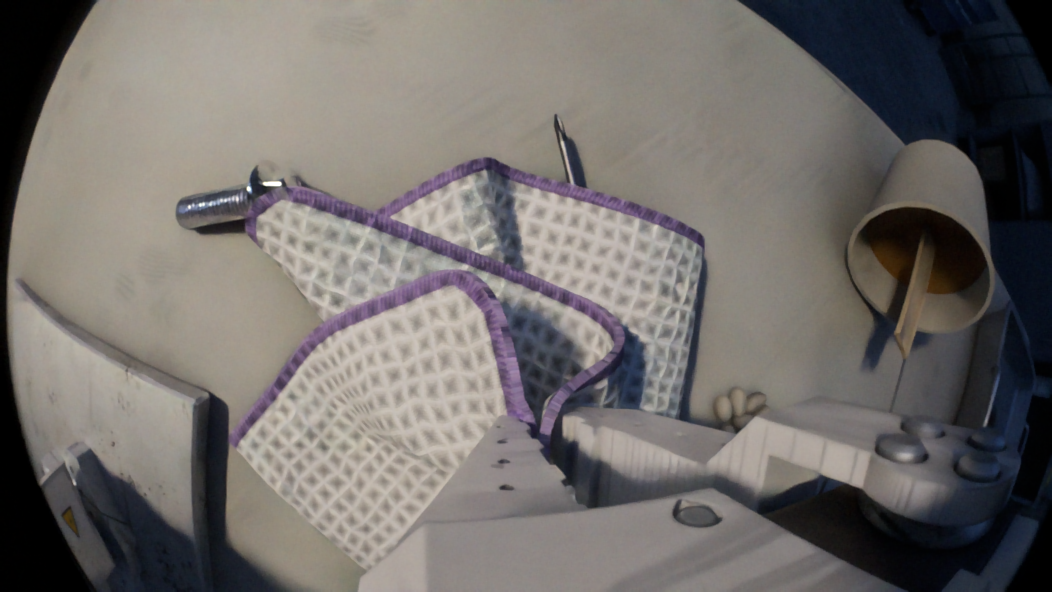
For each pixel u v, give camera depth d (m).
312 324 0.142
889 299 0.205
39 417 0.083
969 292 0.162
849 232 0.209
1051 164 0.767
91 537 0.067
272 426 0.133
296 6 0.129
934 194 0.143
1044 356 0.827
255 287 0.135
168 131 0.119
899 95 1.290
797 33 1.107
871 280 0.209
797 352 0.201
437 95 0.148
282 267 0.122
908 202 0.149
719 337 0.186
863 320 0.217
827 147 0.202
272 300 0.137
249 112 0.129
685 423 0.080
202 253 0.128
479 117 0.153
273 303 0.137
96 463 0.099
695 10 0.176
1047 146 0.774
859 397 0.221
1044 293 0.866
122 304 0.117
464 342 0.103
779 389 0.199
